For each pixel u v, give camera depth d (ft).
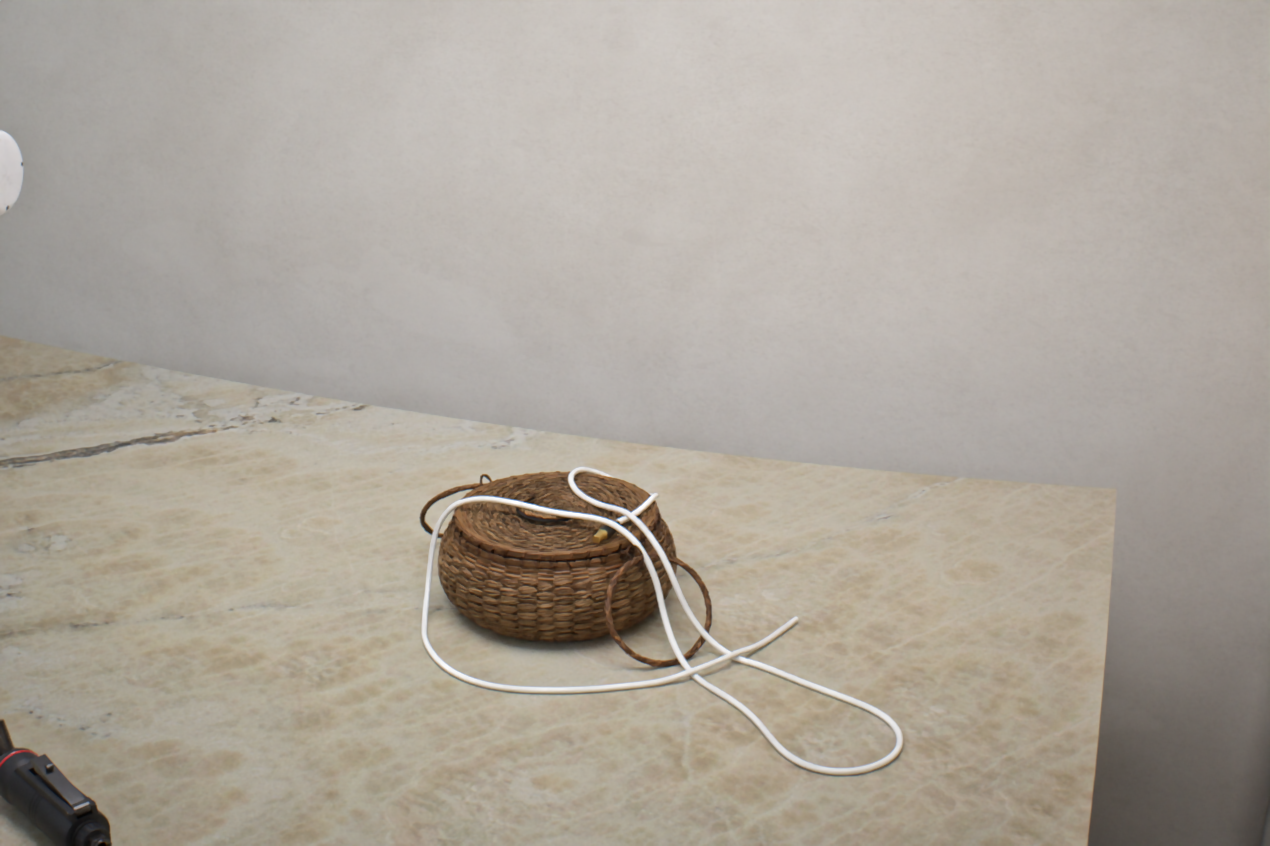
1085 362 5.581
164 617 3.907
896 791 3.042
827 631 3.882
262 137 6.949
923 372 5.832
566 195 6.372
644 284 6.263
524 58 6.404
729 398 6.152
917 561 4.323
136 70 7.218
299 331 6.949
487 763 3.209
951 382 5.790
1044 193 5.611
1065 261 5.593
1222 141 5.339
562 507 4.138
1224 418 5.380
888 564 4.312
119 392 5.941
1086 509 4.641
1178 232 5.420
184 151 7.135
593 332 6.367
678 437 6.250
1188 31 5.366
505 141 6.464
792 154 5.985
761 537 4.561
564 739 3.326
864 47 5.847
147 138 7.220
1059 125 5.574
